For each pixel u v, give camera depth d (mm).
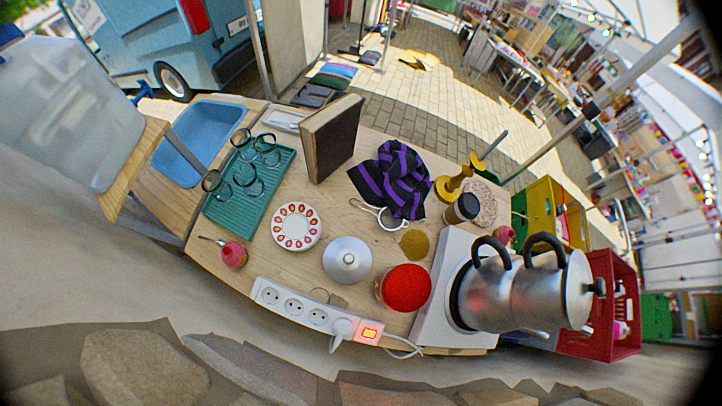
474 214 366
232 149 526
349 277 351
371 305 386
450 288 346
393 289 305
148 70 985
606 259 228
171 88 1276
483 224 463
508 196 523
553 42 2737
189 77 1048
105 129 144
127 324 100
